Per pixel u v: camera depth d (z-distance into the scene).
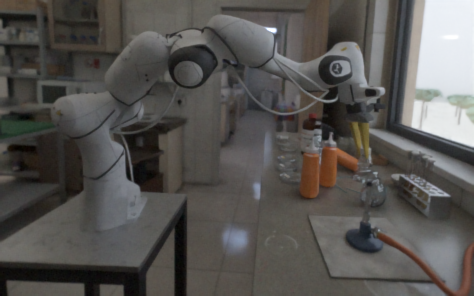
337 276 0.489
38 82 2.529
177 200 0.922
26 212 2.323
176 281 0.980
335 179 0.925
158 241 0.706
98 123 0.679
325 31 1.886
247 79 10.829
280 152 1.359
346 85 0.761
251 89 11.288
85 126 0.656
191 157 3.077
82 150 0.702
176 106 3.011
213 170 3.069
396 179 0.988
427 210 0.767
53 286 1.533
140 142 2.749
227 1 2.845
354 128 0.813
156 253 0.700
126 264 0.598
